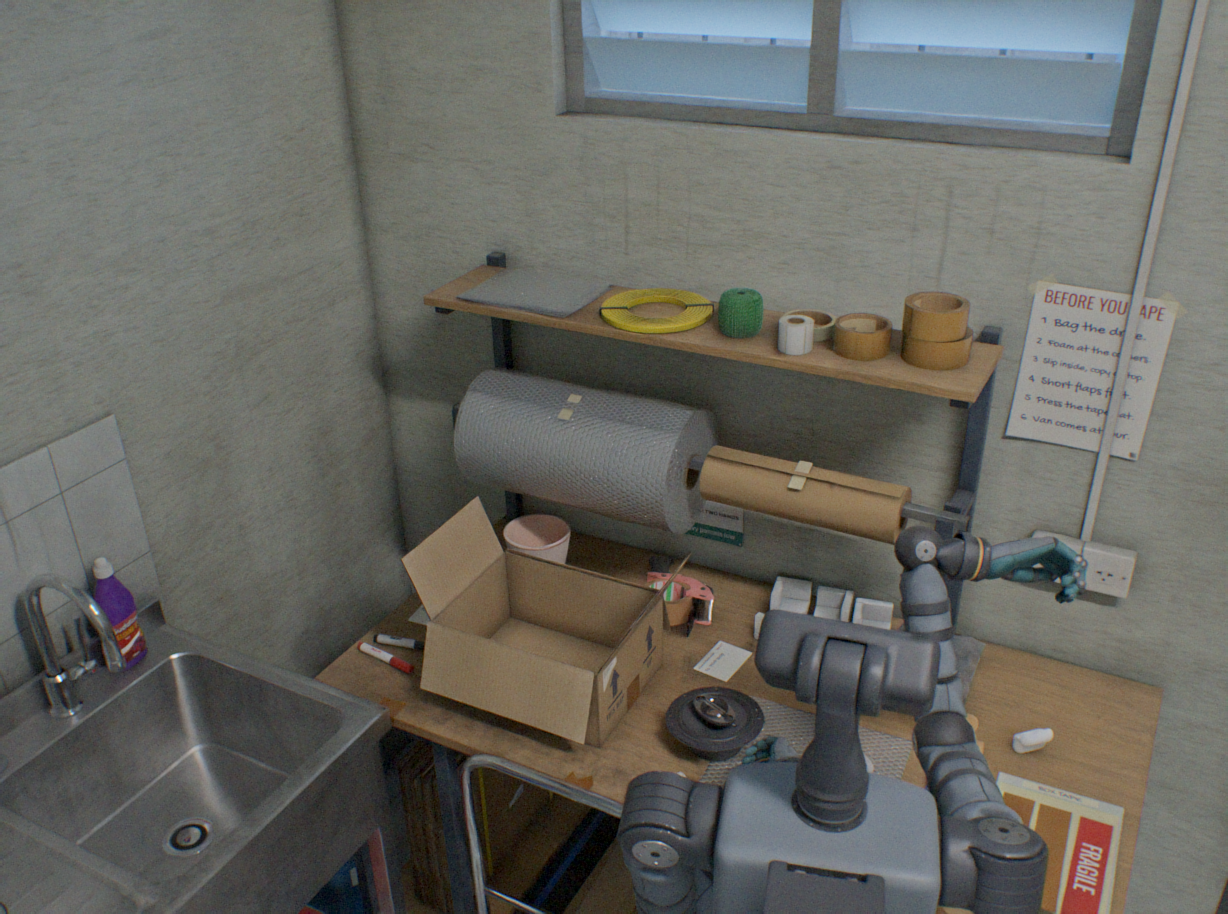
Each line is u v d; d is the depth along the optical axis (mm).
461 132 2262
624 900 2406
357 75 2323
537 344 2408
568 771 1911
